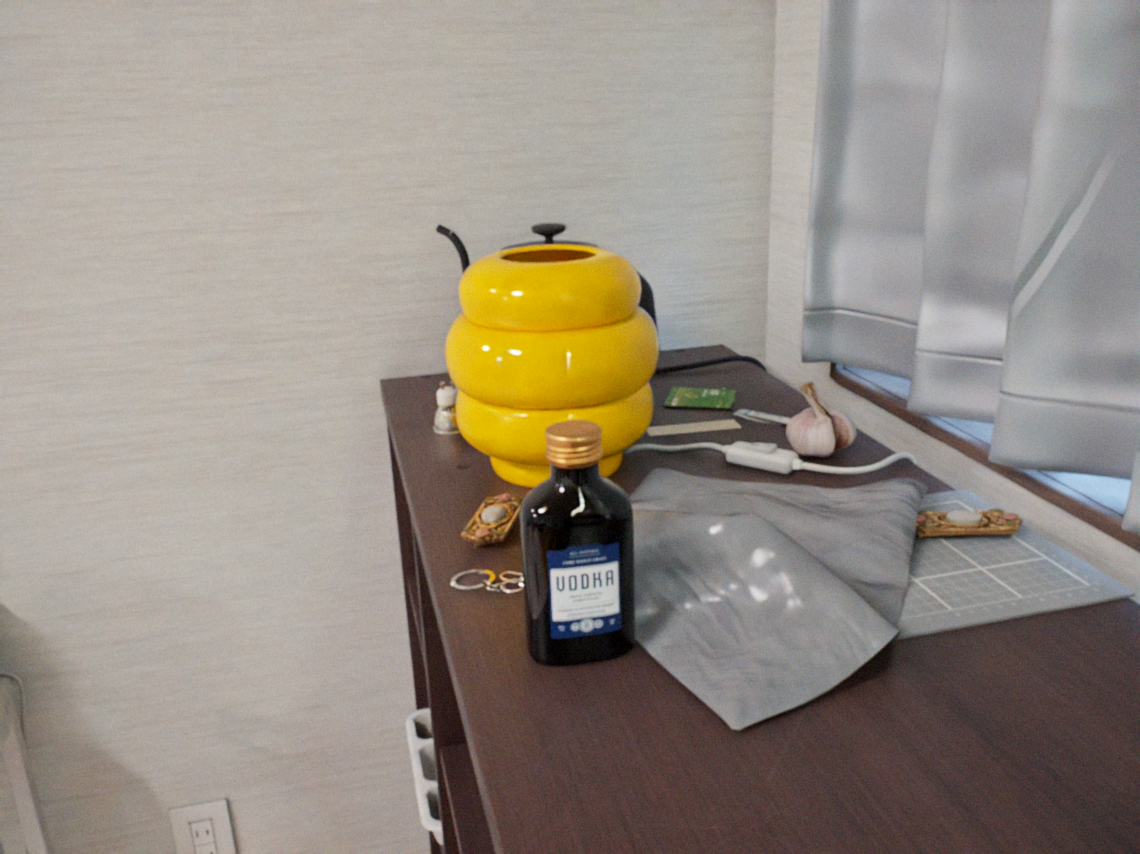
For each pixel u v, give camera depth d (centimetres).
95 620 115.2
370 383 114.6
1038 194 70.0
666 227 117.6
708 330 123.2
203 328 108.0
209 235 105.2
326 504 117.8
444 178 109.5
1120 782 47.0
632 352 77.9
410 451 91.8
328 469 116.5
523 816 46.2
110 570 113.8
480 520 74.7
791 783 47.7
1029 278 71.9
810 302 101.2
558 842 44.6
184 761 123.7
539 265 77.0
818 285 100.9
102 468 110.0
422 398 106.8
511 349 75.9
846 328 102.0
